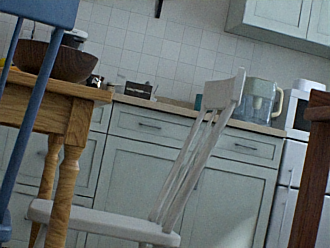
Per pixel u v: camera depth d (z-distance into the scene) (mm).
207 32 4111
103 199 3354
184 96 4074
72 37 3634
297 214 1184
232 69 4140
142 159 3405
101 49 3975
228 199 3496
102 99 1538
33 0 1184
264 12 3848
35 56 1546
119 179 3380
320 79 4267
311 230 1169
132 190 3392
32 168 3292
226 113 1813
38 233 2061
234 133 3502
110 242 3365
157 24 4047
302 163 3595
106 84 3949
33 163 3293
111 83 3861
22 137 1255
